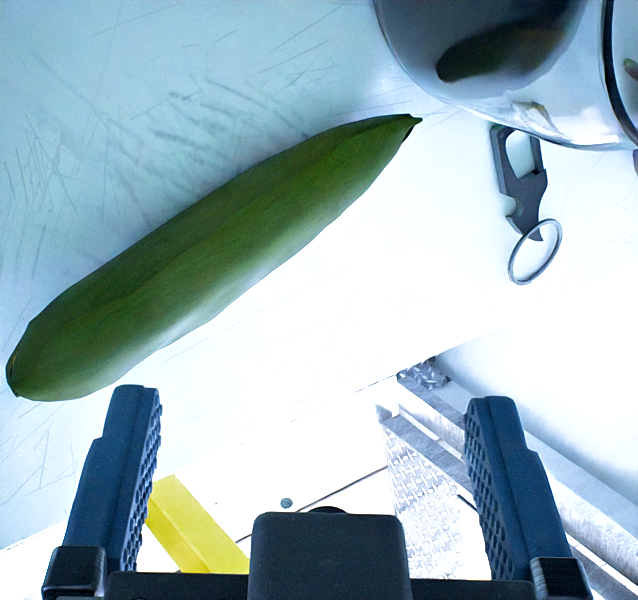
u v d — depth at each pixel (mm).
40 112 306
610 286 1648
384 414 1981
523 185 436
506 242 453
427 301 438
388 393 1964
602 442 1704
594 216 482
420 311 438
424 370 1992
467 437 243
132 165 330
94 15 303
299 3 342
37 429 350
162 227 328
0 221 312
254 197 331
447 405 1884
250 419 406
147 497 224
